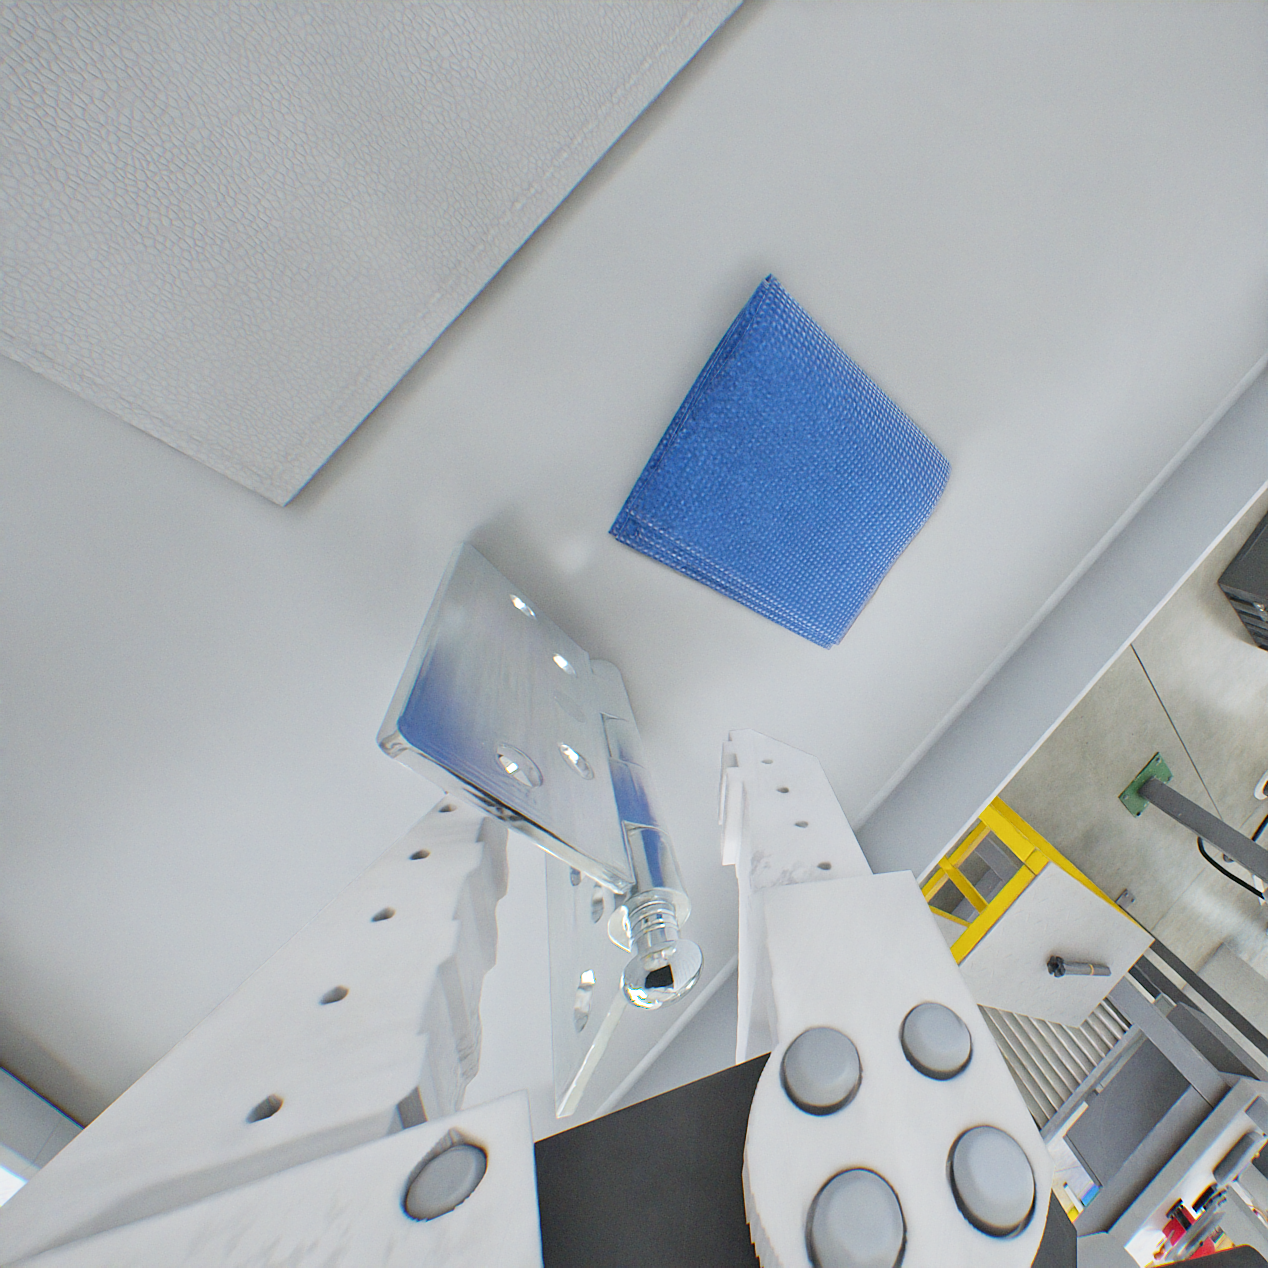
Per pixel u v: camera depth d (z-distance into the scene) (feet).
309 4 0.279
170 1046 0.457
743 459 0.471
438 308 0.347
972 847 4.287
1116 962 3.152
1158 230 0.595
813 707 0.638
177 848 0.404
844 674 0.640
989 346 0.554
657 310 0.409
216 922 0.436
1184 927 10.069
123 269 0.285
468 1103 0.635
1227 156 0.598
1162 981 6.820
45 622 0.328
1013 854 5.891
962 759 0.714
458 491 0.397
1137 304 0.622
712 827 0.640
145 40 0.262
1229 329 0.711
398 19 0.294
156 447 0.321
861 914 0.188
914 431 0.536
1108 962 3.085
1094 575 0.746
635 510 0.448
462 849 0.230
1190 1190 3.758
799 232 0.433
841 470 0.508
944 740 0.747
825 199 0.432
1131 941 3.126
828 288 0.460
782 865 0.245
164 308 0.296
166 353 0.303
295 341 0.324
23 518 0.308
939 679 0.721
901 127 0.437
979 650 0.735
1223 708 6.930
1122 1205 3.376
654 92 0.353
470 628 0.308
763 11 0.369
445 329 0.356
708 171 0.390
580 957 0.352
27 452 0.300
